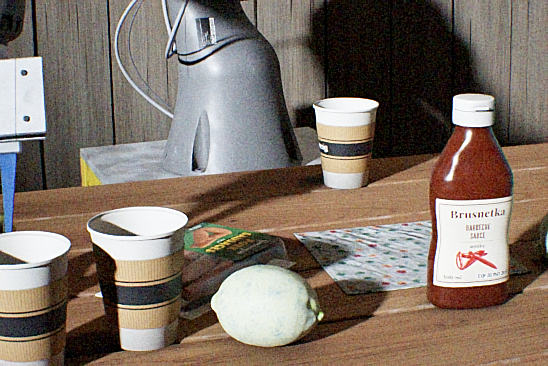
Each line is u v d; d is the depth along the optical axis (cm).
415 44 222.6
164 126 210.7
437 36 223.7
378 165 156.2
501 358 89.6
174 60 208.0
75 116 204.6
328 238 122.8
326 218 130.9
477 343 92.9
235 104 168.9
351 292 105.8
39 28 198.1
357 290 106.3
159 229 96.8
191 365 89.9
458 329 96.2
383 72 222.1
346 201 138.0
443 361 89.5
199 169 171.3
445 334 95.2
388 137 226.2
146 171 175.3
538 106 235.9
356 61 219.6
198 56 169.3
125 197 141.6
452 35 225.9
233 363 90.2
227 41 169.3
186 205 137.5
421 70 224.5
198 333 96.6
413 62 223.5
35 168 204.7
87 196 142.4
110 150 190.6
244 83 168.7
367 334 95.7
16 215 134.1
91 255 118.5
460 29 225.1
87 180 189.2
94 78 203.9
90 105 204.9
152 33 205.3
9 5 99.4
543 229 110.9
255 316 89.9
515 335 94.3
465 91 229.1
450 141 98.3
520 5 228.2
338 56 218.1
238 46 169.3
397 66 222.6
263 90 170.6
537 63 233.1
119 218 96.3
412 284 107.6
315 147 190.0
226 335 96.6
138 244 89.0
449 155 97.6
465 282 99.6
